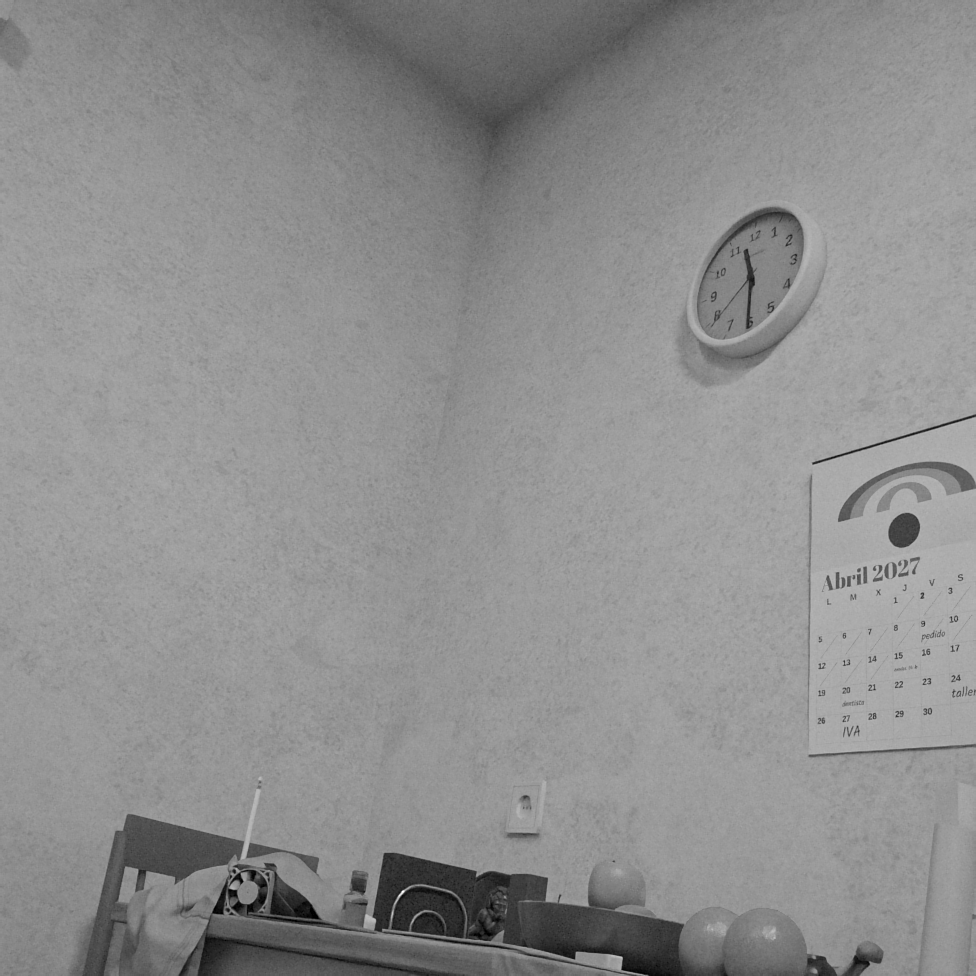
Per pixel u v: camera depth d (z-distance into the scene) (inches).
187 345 89.27
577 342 91.04
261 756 85.31
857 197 71.62
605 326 88.71
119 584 81.35
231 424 90.16
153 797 79.41
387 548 97.08
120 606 81.03
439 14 105.26
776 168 79.05
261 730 85.79
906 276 66.02
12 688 75.10
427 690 90.04
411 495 100.04
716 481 72.45
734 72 87.29
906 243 66.95
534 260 101.37
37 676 76.29
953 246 64.06
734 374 74.78
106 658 79.54
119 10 92.31
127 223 88.36
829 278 70.99
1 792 73.22
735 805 62.02
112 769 78.05
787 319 71.36
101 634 79.70
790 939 42.13
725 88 87.48
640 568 75.21
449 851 80.42
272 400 93.11
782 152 79.17
